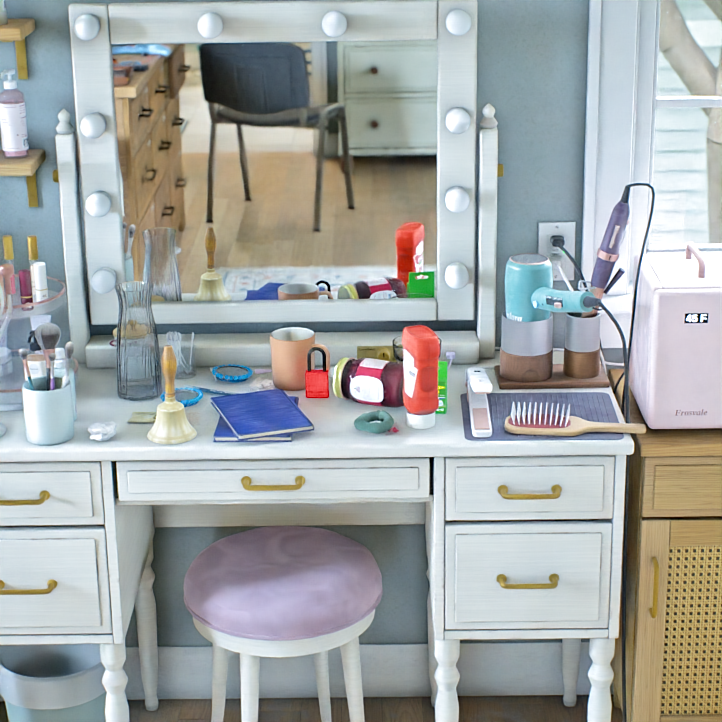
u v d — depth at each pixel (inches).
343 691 135.33
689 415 112.06
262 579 116.39
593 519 112.84
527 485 109.33
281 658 134.50
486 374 113.31
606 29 117.90
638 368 116.16
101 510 110.11
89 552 110.99
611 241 114.52
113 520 110.35
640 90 122.91
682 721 118.66
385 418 110.25
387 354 121.20
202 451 107.86
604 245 114.89
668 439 112.18
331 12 113.97
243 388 118.23
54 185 122.21
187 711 133.77
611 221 114.29
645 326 112.97
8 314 108.62
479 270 121.30
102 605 112.41
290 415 110.66
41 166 121.74
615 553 111.07
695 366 110.91
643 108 123.35
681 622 116.37
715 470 112.16
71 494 109.61
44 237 123.51
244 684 116.28
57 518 110.31
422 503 128.93
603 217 122.40
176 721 132.35
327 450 107.82
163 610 133.65
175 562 132.24
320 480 109.25
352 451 107.84
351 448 107.80
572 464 108.97
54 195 122.46
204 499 109.86
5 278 115.09
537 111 120.35
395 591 133.05
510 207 122.69
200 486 109.40
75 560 111.18
